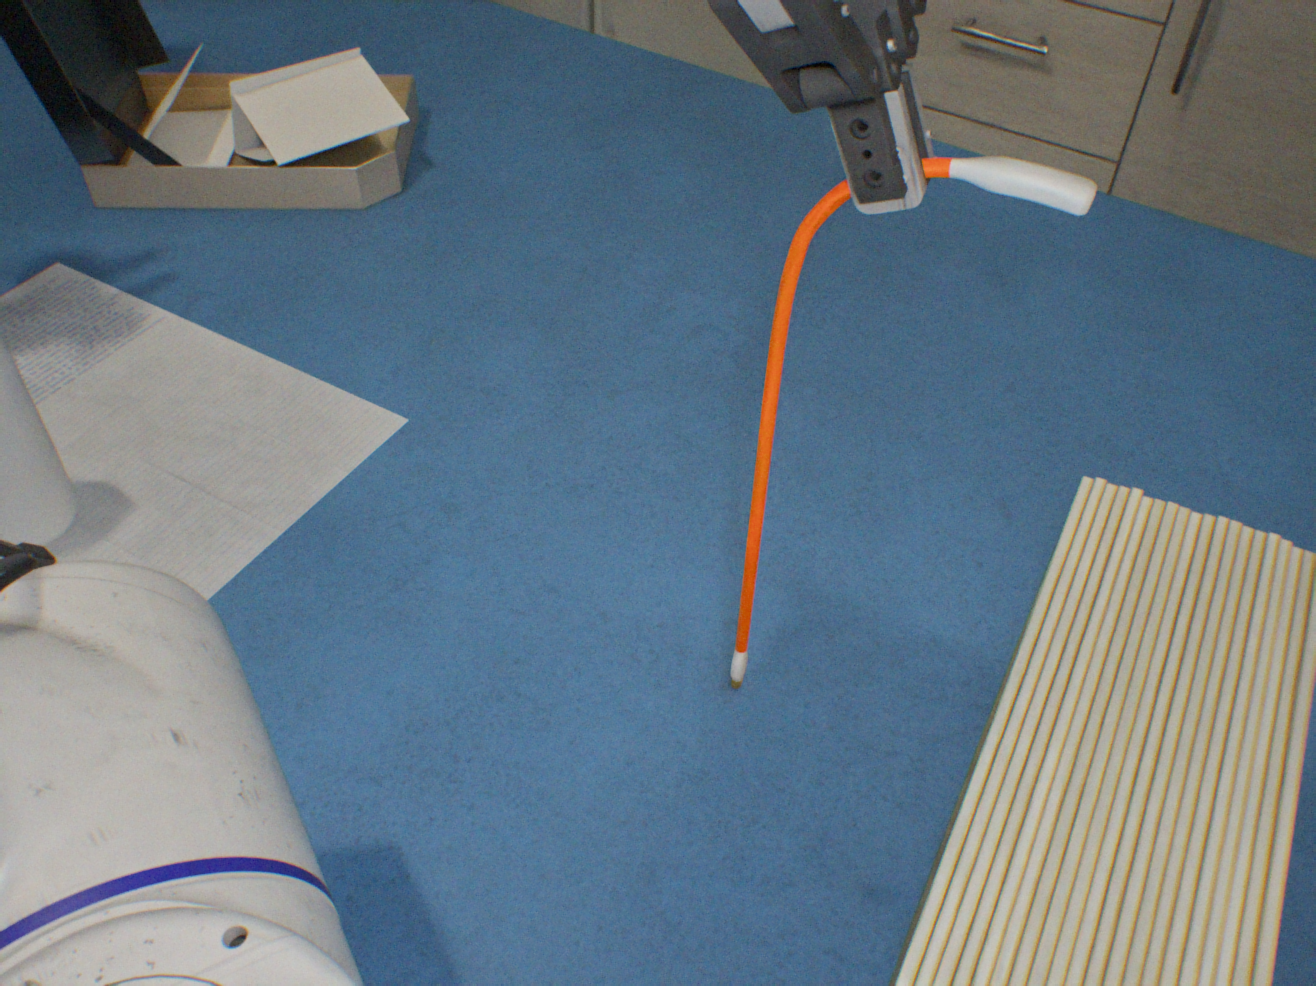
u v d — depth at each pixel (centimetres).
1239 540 57.8
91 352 102.9
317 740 76.2
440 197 121.8
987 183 35.4
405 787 74.0
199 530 88.6
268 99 118.8
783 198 123.3
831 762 76.0
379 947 66.8
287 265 112.8
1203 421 100.2
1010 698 51.2
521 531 89.4
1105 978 42.4
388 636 82.2
